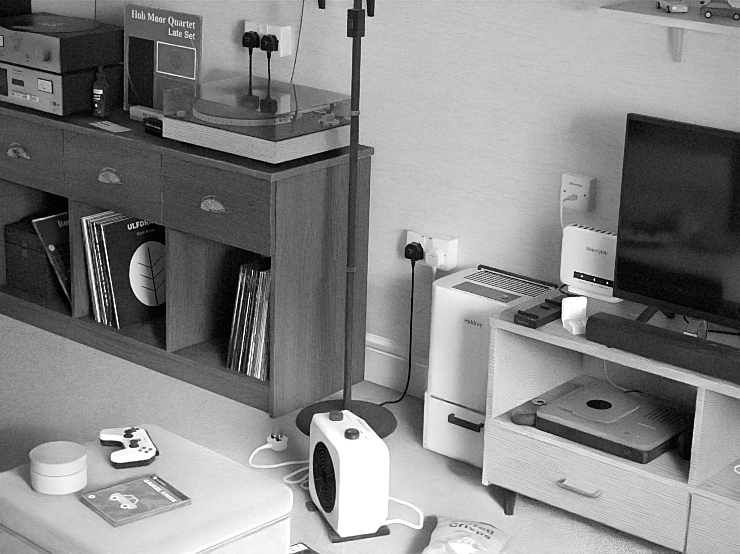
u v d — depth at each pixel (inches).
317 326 175.41
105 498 121.26
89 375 183.27
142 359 186.17
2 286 201.51
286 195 166.56
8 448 163.91
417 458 164.56
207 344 184.26
